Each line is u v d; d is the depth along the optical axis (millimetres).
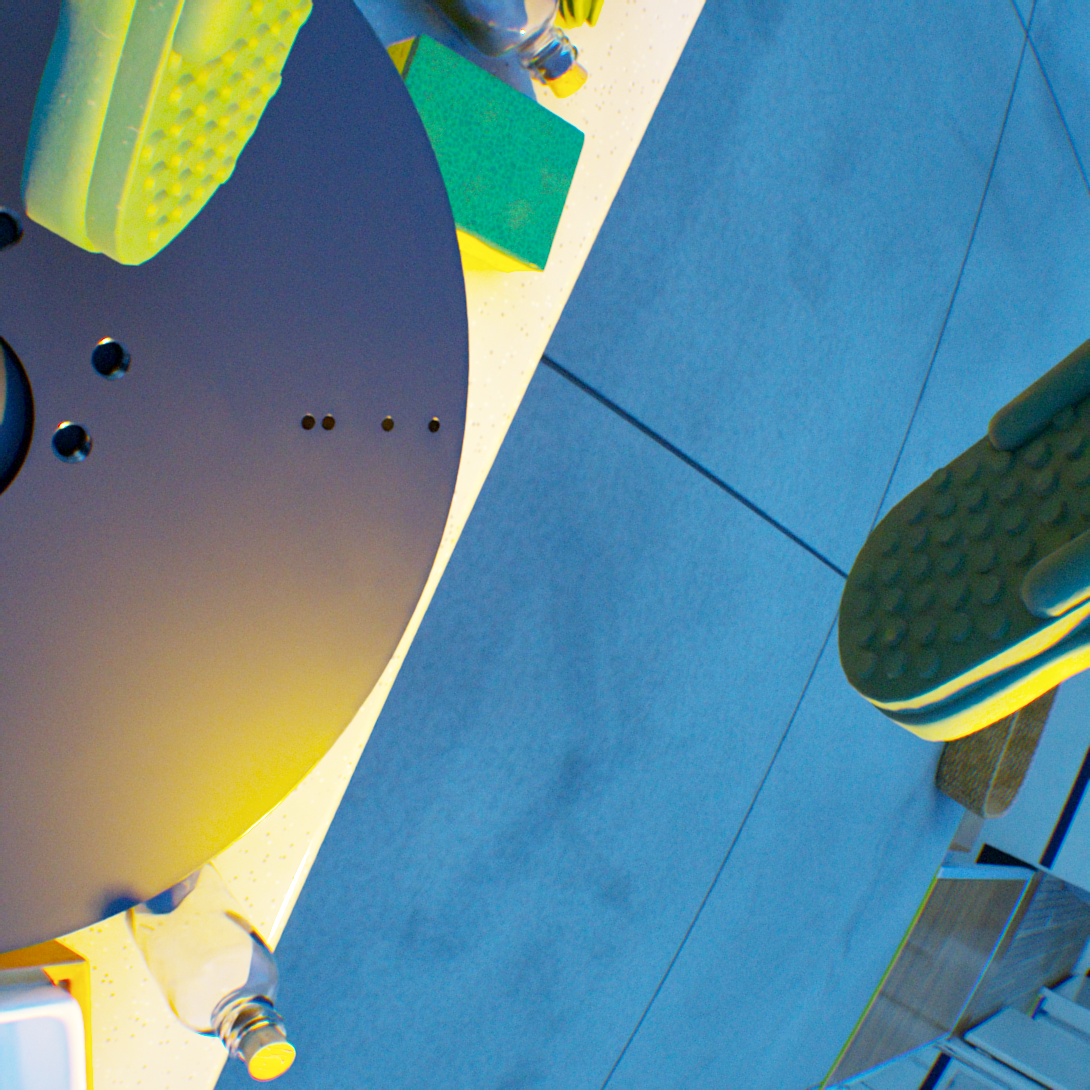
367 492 249
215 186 83
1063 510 73
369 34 215
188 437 213
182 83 58
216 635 230
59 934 217
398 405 248
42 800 208
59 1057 246
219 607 229
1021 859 3547
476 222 300
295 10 71
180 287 203
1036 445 80
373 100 221
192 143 67
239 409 220
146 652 219
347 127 218
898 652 85
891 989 2531
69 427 208
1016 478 82
